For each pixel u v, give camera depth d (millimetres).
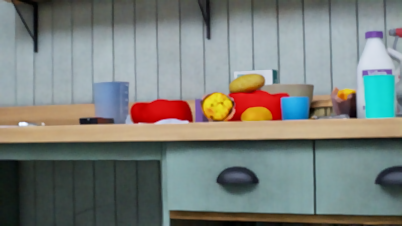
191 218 1520
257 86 1699
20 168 2439
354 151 1370
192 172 1503
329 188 1387
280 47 2085
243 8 2134
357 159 1367
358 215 1383
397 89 1544
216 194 1480
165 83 2229
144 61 2260
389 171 1330
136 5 2278
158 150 1555
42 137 1624
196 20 2194
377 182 1348
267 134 1412
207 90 2172
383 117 1380
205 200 1489
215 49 2166
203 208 1490
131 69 2278
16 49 2461
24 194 2430
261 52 2108
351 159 1371
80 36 2358
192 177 1502
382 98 1380
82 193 2337
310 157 1404
